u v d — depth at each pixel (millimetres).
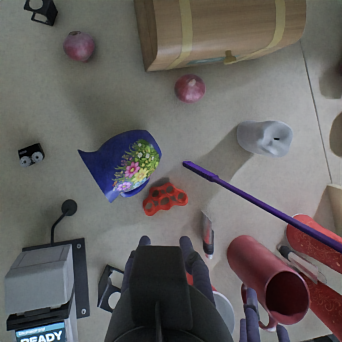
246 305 260
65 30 430
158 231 394
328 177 439
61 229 379
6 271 362
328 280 410
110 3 447
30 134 396
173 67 419
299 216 416
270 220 416
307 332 394
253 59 460
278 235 413
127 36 441
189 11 315
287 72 464
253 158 430
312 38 481
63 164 394
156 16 310
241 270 355
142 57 437
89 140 405
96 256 378
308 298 309
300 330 393
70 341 289
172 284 99
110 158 314
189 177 413
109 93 421
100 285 358
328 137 451
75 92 415
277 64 464
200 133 427
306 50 476
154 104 426
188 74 399
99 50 431
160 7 312
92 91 418
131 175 308
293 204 424
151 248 129
